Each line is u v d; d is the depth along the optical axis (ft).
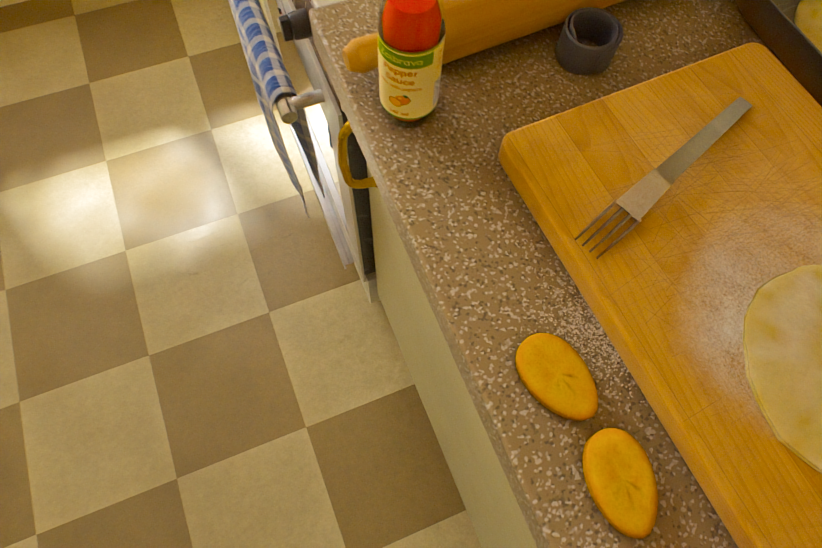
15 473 3.698
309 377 4.036
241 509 3.663
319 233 4.511
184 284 4.290
